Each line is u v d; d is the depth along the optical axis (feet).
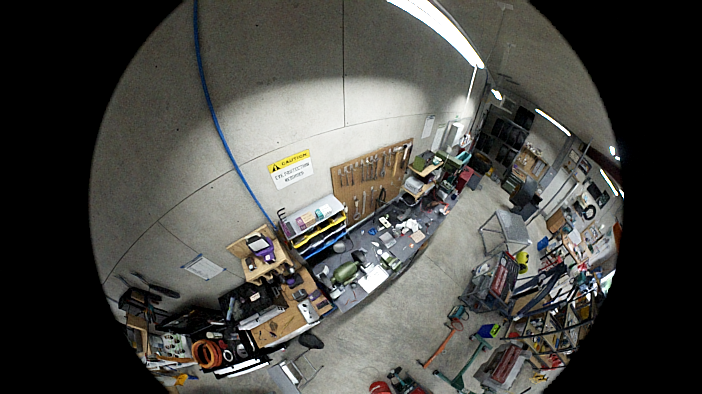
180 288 1.708
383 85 2.515
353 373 3.851
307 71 1.578
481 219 9.789
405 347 4.680
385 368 3.990
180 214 1.374
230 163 1.706
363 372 3.888
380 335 5.213
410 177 6.025
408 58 2.281
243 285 3.168
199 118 1.025
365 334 5.272
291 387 2.016
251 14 0.510
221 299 2.713
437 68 2.949
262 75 1.252
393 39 1.771
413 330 5.252
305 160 2.622
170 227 1.270
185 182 1.273
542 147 7.281
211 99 1.003
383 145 3.816
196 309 1.759
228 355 2.077
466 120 7.366
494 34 1.320
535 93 3.612
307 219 2.909
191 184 1.366
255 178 2.155
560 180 6.385
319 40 1.290
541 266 5.849
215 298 2.790
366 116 2.840
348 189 3.912
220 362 1.713
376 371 3.904
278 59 1.217
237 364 1.914
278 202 2.785
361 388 3.251
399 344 4.822
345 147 3.057
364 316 5.904
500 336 3.739
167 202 1.118
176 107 0.693
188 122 0.933
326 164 3.025
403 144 4.241
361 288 4.355
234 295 2.905
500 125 9.654
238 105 1.313
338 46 1.498
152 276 0.992
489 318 4.786
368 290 4.299
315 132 2.391
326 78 1.822
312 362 4.136
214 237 2.081
